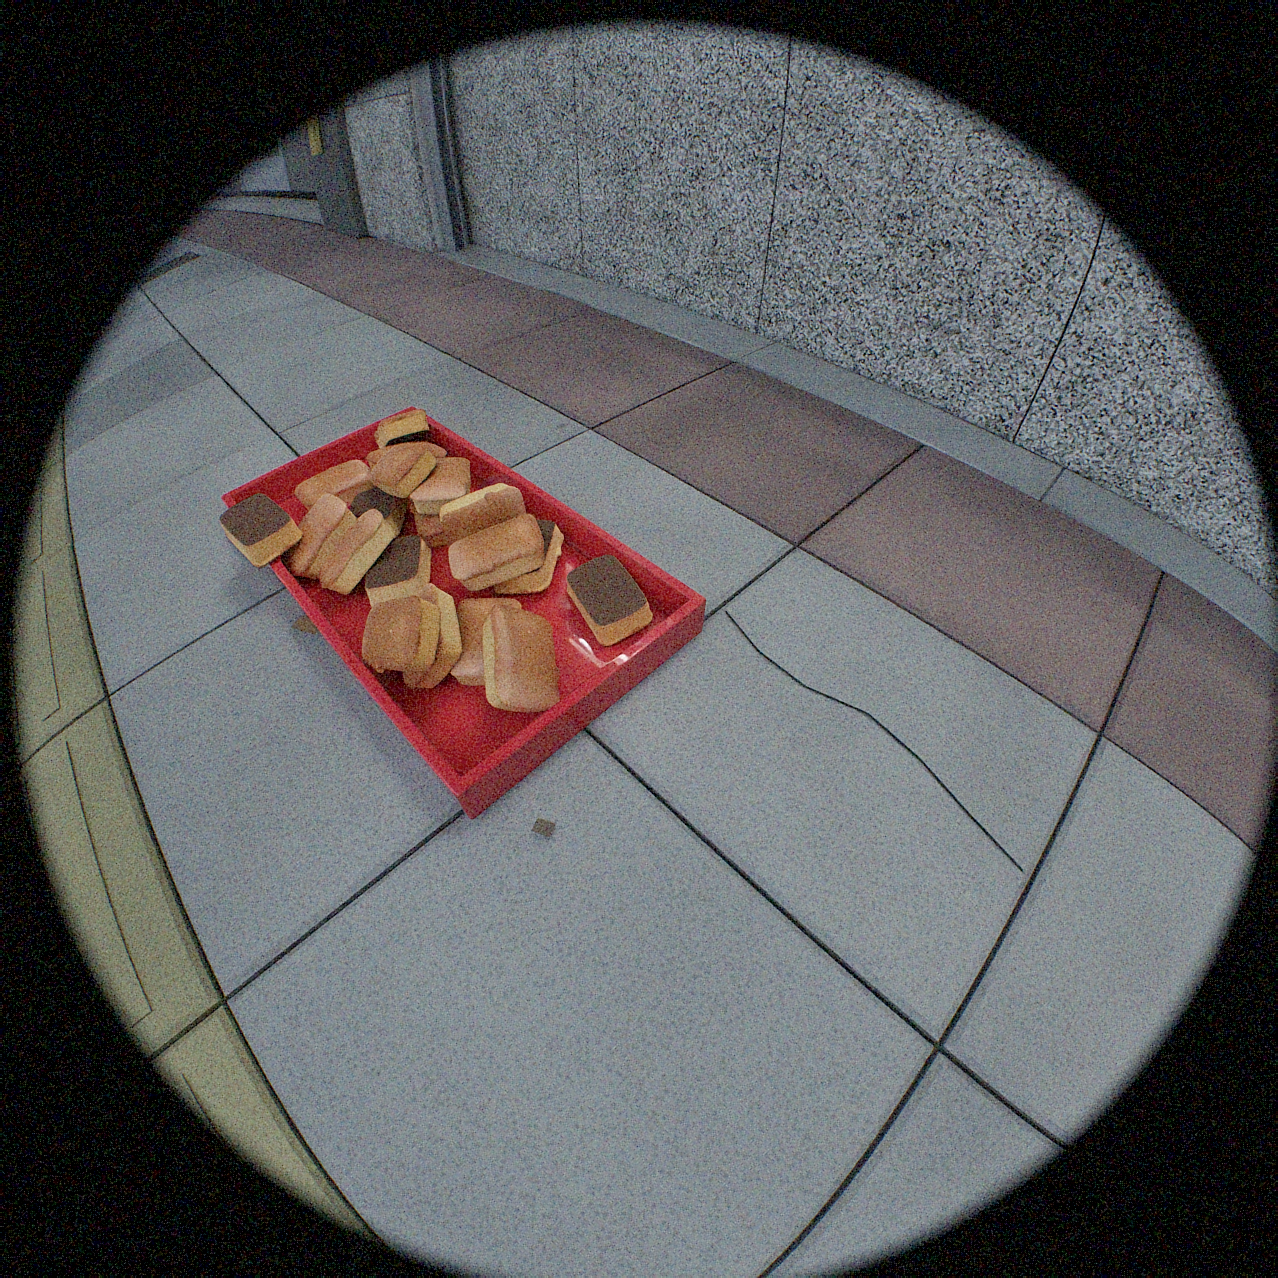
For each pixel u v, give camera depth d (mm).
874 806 484
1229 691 564
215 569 667
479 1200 307
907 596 646
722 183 961
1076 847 456
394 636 480
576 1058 365
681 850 459
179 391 1015
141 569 670
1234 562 703
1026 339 772
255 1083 340
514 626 510
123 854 437
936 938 414
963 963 401
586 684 499
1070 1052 356
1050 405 802
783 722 538
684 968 403
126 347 1246
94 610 624
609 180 1124
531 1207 307
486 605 573
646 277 1221
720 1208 308
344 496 717
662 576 587
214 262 1731
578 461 810
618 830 469
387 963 399
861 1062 362
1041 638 609
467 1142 329
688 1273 282
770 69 761
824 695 555
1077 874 441
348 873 441
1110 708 562
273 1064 349
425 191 1404
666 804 495
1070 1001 379
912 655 591
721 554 687
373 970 395
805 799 488
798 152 834
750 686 564
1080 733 530
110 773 486
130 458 853
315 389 975
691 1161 326
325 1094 340
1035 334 759
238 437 875
